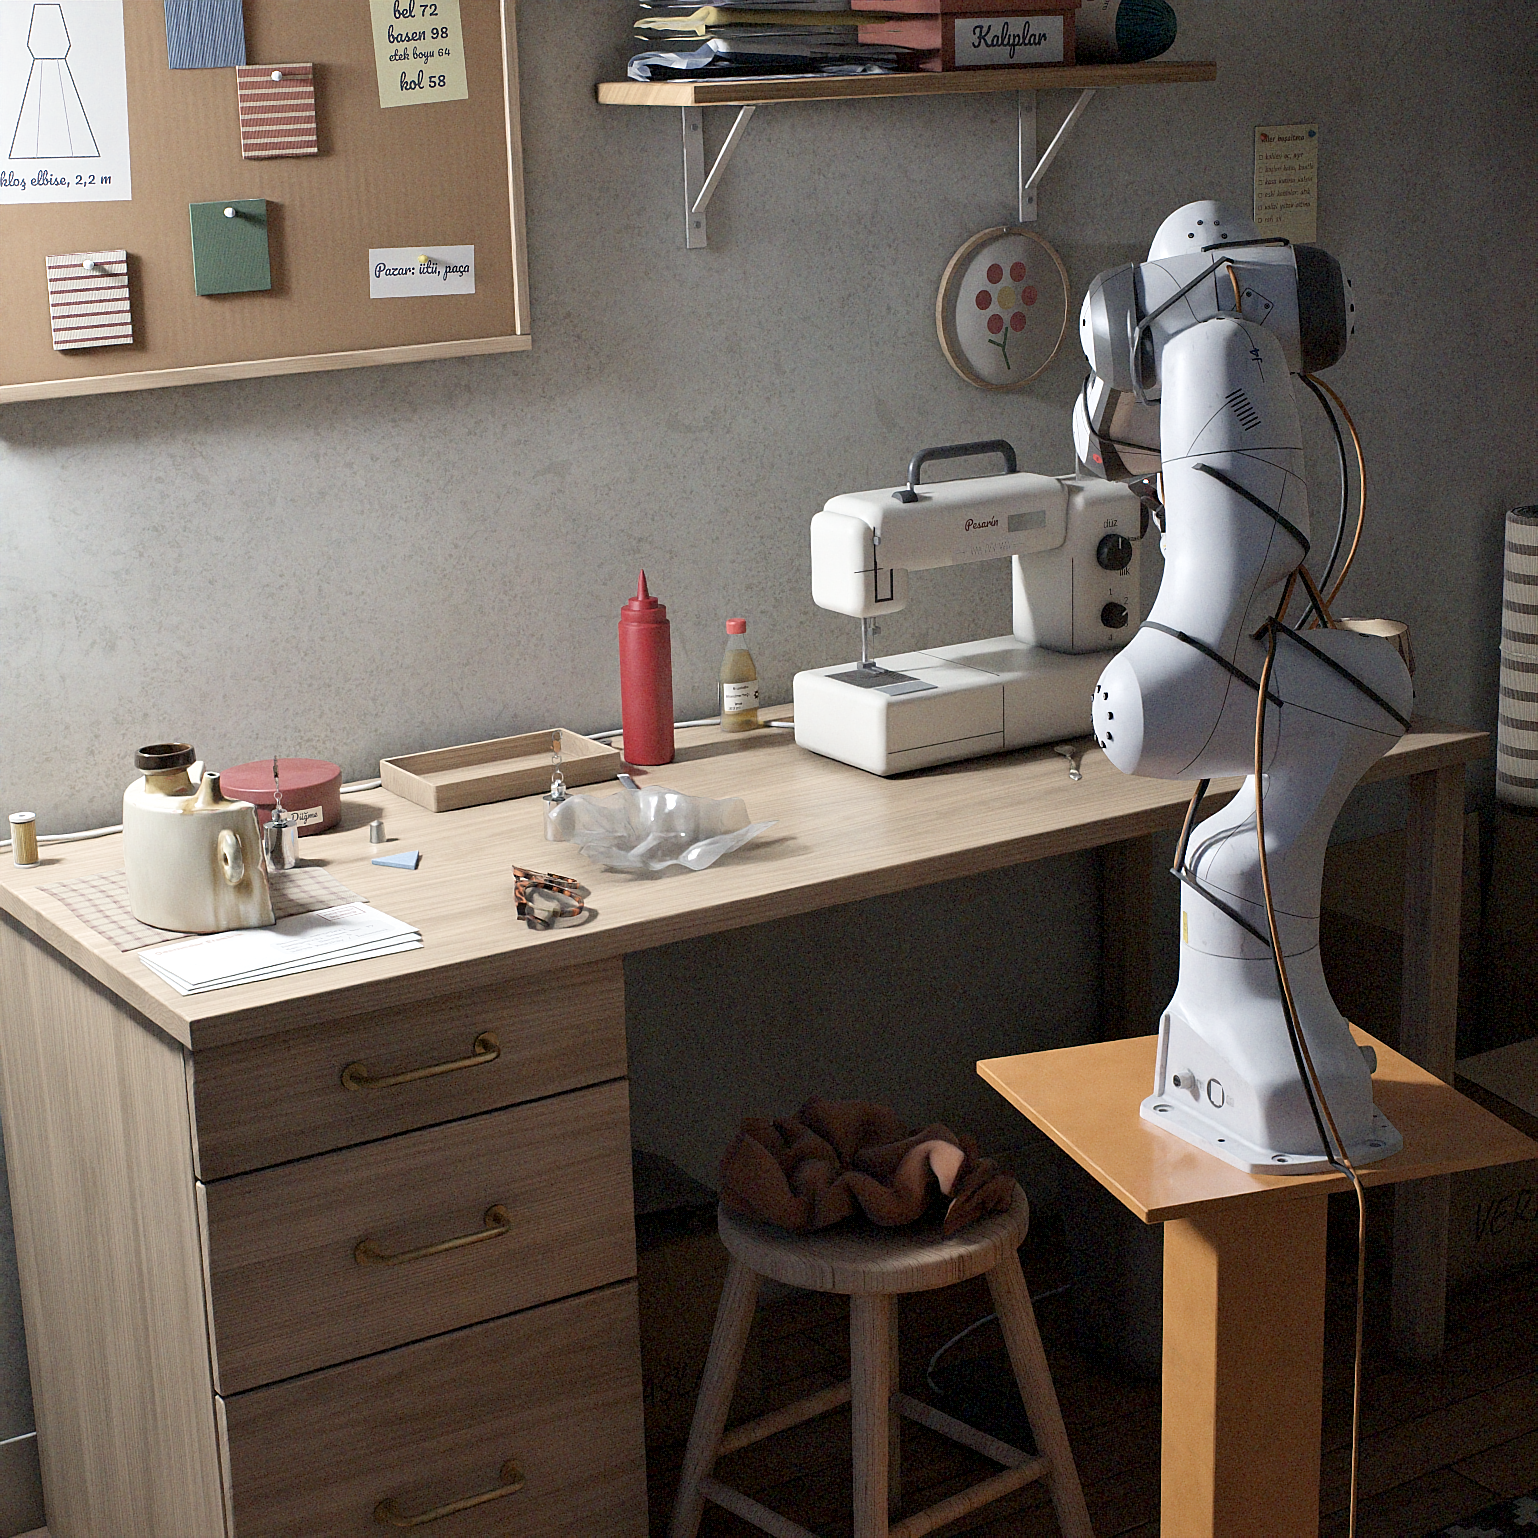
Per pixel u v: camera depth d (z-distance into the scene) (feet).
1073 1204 10.786
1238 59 11.505
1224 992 7.384
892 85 9.848
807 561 10.858
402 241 9.641
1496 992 12.685
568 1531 8.818
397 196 9.597
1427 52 12.058
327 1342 8.209
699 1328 10.340
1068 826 9.194
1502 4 12.240
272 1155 7.988
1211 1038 7.375
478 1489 8.602
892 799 9.557
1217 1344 7.613
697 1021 11.016
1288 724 7.204
